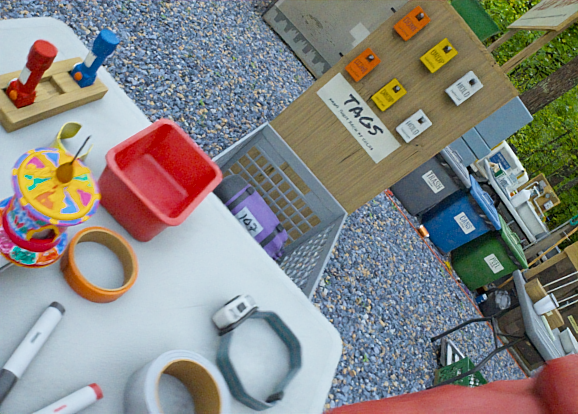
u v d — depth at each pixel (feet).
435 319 9.825
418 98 4.120
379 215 10.845
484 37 4.006
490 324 12.905
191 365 1.431
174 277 1.775
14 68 1.710
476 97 3.926
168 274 1.761
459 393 0.587
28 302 1.254
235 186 4.272
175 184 2.078
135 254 1.692
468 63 3.822
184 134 1.985
